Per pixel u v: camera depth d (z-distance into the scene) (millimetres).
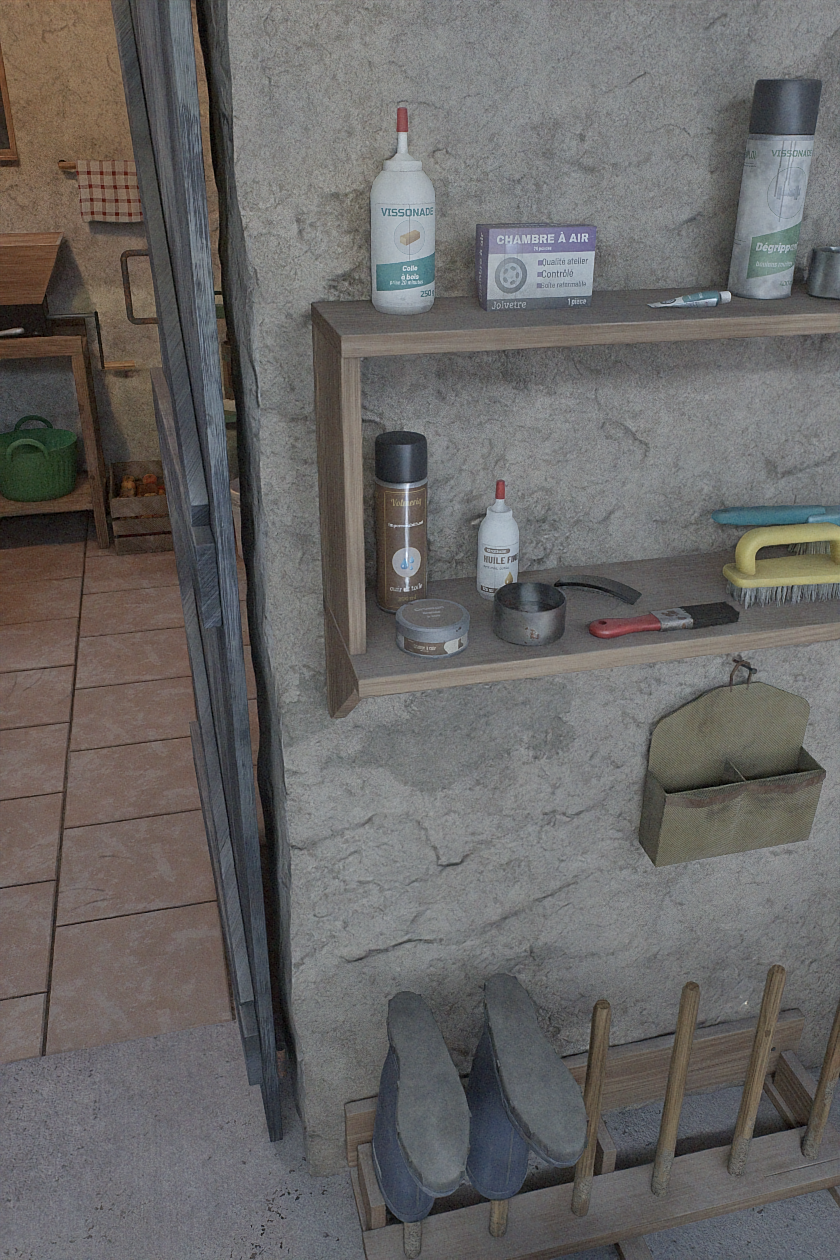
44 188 3742
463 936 1496
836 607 1164
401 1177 1389
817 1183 1604
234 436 4300
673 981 1654
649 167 1083
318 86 973
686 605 1167
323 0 946
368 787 1346
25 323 3615
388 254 964
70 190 3761
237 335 1156
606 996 1626
